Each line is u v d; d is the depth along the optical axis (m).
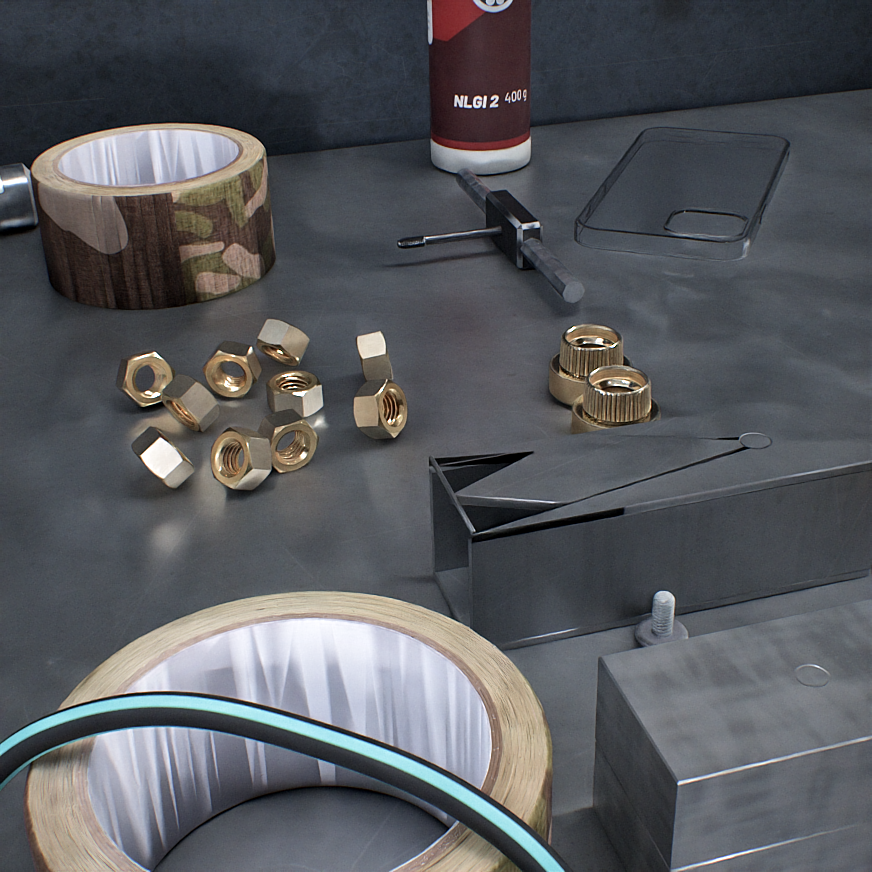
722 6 0.793
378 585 0.387
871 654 0.285
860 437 0.375
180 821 0.301
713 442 0.375
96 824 0.241
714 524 0.359
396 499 0.427
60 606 0.383
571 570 0.353
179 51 0.718
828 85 0.839
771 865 0.274
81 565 0.400
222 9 0.714
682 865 0.266
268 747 0.308
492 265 0.594
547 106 0.793
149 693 0.251
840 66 0.835
